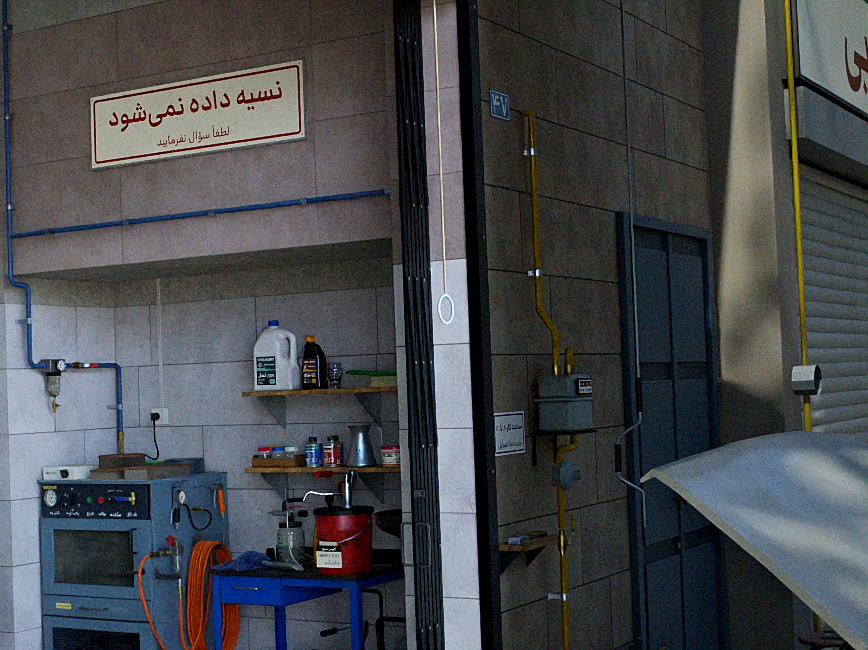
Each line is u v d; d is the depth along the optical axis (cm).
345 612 624.7
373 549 616.3
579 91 582.7
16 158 632.2
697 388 676.7
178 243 584.7
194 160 581.1
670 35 678.1
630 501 602.7
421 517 486.5
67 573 653.3
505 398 512.2
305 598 598.5
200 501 639.7
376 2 538.3
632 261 579.7
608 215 601.5
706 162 711.6
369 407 608.7
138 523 612.8
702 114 710.5
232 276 658.7
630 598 600.3
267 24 563.8
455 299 495.1
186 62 584.2
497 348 508.9
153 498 613.1
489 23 517.0
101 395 684.0
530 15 546.9
